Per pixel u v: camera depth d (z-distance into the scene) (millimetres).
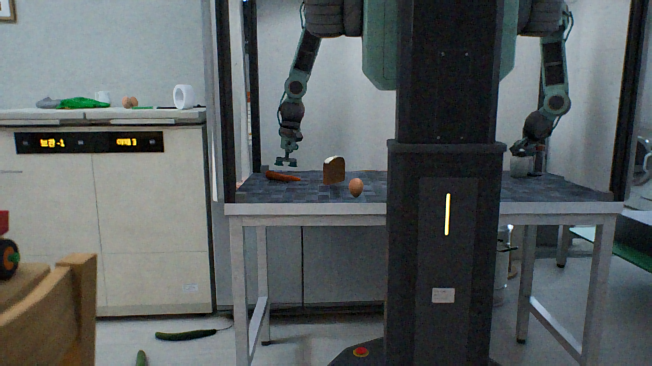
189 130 1915
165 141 1917
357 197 1333
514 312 2150
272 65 1725
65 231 1957
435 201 912
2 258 679
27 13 2373
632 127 1234
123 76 2469
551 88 1371
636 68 1205
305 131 1766
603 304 1344
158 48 2455
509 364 1737
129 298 2036
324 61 1725
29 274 715
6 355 392
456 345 971
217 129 1290
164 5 2416
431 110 895
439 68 879
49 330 453
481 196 910
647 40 1199
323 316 2116
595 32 1426
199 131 1919
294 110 1479
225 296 1963
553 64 1364
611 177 1283
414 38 870
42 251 1966
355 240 1959
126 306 2040
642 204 3932
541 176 1662
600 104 1413
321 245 1952
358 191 1314
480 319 961
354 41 1697
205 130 1997
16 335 404
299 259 1956
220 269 1938
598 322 1355
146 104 2506
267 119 1765
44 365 442
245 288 1332
